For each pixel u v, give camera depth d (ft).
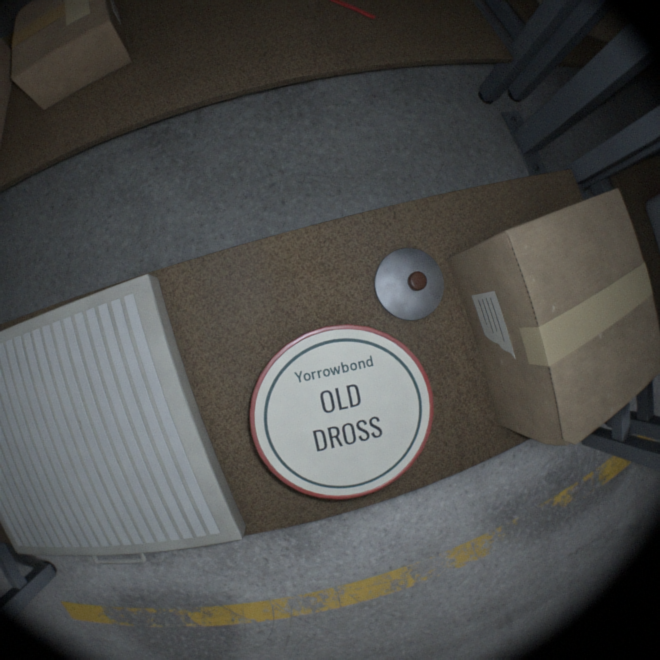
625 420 1.810
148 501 1.561
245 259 1.817
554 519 2.276
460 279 1.753
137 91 1.903
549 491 2.303
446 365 1.779
